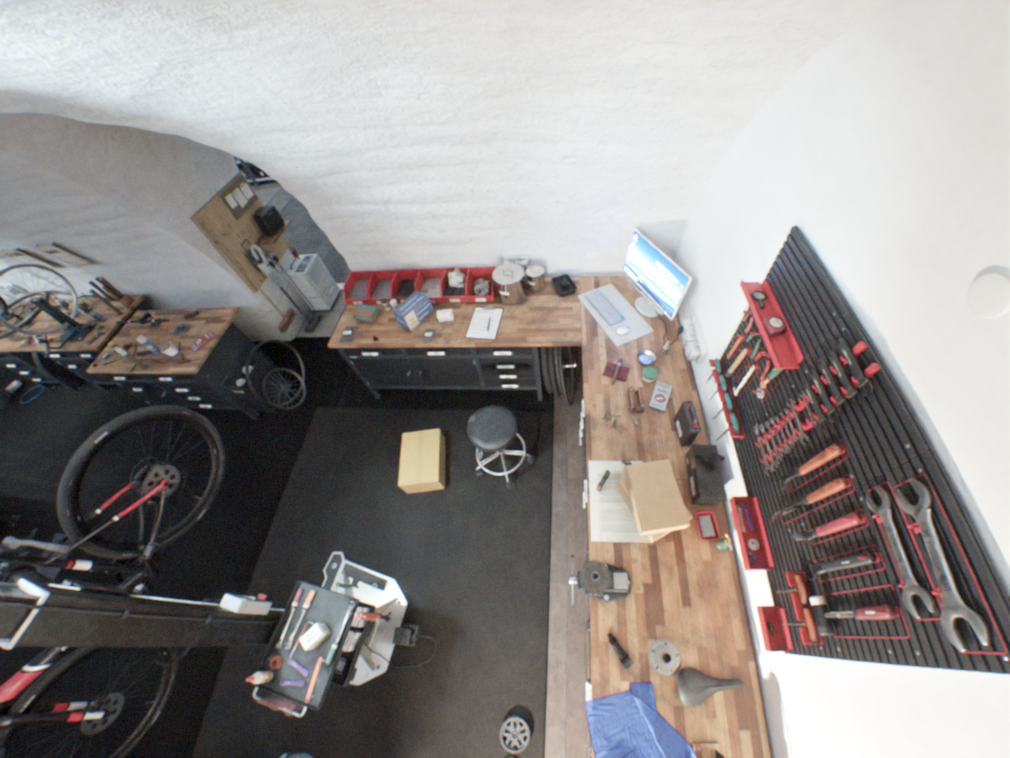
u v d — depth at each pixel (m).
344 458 3.028
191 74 1.057
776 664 1.277
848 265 0.992
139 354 2.787
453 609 2.312
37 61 0.824
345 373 3.584
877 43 0.821
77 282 3.285
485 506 2.703
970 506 0.637
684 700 1.313
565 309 2.694
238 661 2.184
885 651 0.780
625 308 2.648
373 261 2.903
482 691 2.035
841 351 0.957
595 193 2.145
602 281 2.843
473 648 2.173
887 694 0.780
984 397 0.620
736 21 0.928
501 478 2.822
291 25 0.876
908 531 0.757
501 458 2.751
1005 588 0.555
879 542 0.832
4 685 1.032
